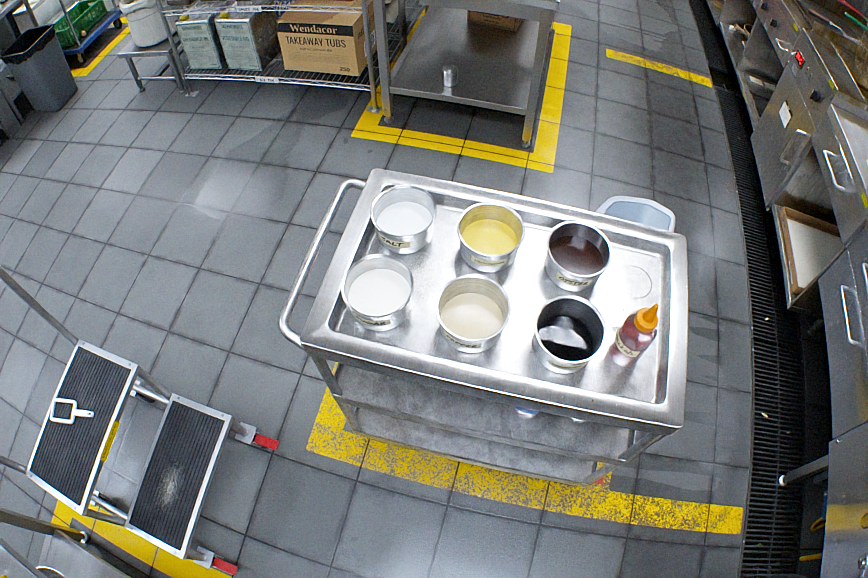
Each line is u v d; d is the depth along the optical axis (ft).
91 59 9.705
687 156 7.569
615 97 8.274
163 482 4.139
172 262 6.502
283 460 5.193
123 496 4.841
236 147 7.623
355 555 4.690
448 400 3.930
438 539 4.791
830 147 4.628
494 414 3.870
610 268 3.451
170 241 6.688
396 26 9.391
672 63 9.008
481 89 7.165
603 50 9.078
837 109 4.542
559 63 8.751
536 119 7.884
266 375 5.696
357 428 4.725
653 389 2.996
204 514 4.827
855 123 4.442
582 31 9.434
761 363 5.757
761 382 5.967
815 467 4.222
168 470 4.200
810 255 5.760
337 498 5.000
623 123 7.911
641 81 8.584
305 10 6.488
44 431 3.604
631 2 10.369
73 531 4.236
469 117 7.883
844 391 3.853
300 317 6.082
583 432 3.782
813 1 6.075
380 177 3.713
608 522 4.831
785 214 5.951
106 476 4.944
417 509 4.955
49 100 8.293
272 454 5.222
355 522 4.872
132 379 3.948
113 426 3.715
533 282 3.392
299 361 5.792
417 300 3.324
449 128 7.744
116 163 7.597
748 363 5.716
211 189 7.171
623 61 8.908
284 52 7.527
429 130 7.720
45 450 3.512
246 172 7.326
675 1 10.665
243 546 4.676
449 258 3.488
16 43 7.448
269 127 7.839
